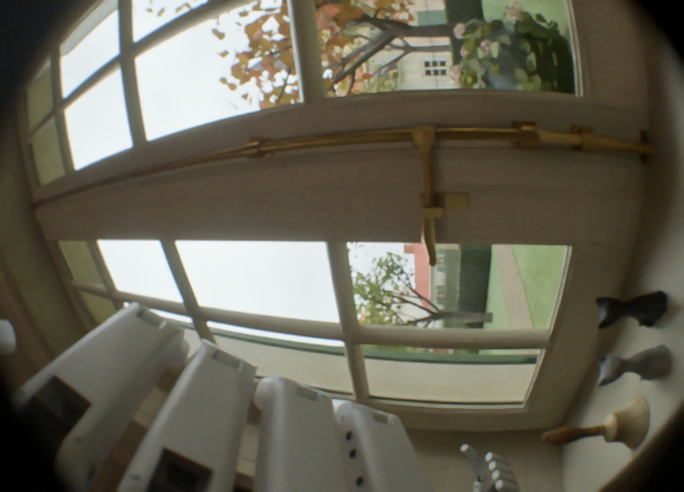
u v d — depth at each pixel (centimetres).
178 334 6.6
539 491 44.4
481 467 40.2
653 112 25.8
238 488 70.2
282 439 5.0
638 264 34.3
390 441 6.5
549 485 44.7
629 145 27.1
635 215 34.0
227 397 5.3
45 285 81.6
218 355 6.8
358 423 6.9
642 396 27.0
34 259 76.6
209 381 5.5
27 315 80.2
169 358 6.3
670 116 21.9
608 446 32.0
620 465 26.1
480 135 32.8
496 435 60.9
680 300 22.6
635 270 35.2
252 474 58.6
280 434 5.2
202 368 5.7
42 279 80.2
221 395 5.3
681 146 20.9
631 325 34.8
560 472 46.5
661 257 27.8
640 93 26.3
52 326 83.0
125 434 95.2
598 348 45.5
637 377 29.9
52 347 81.3
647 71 24.1
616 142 27.7
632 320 34.7
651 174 29.4
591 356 46.6
